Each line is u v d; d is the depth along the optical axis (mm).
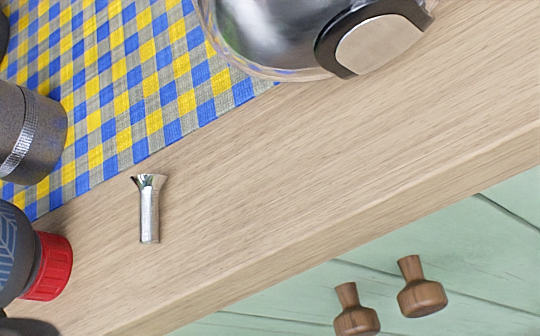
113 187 324
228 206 273
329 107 258
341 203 240
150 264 290
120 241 307
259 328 486
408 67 241
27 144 340
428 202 241
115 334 297
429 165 223
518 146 216
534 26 217
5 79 424
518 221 408
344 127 250
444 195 239
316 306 467
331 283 427
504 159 222
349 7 201
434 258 431
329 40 209
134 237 302
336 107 256
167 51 330
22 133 337
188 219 285
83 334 302
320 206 245
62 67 386
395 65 245
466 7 235
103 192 327
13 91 343
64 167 351
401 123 235
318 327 523
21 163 343
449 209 358
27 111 341
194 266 274
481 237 414
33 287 309
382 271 441
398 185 228
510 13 223
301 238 247
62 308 317
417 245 400
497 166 226
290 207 253
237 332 482
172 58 325
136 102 331
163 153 309
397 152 233
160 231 293
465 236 405
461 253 435
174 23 334
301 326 508
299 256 261
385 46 221
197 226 280
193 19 325
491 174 231
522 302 616
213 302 288
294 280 404
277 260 259
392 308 522
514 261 482
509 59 218
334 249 263
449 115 225
